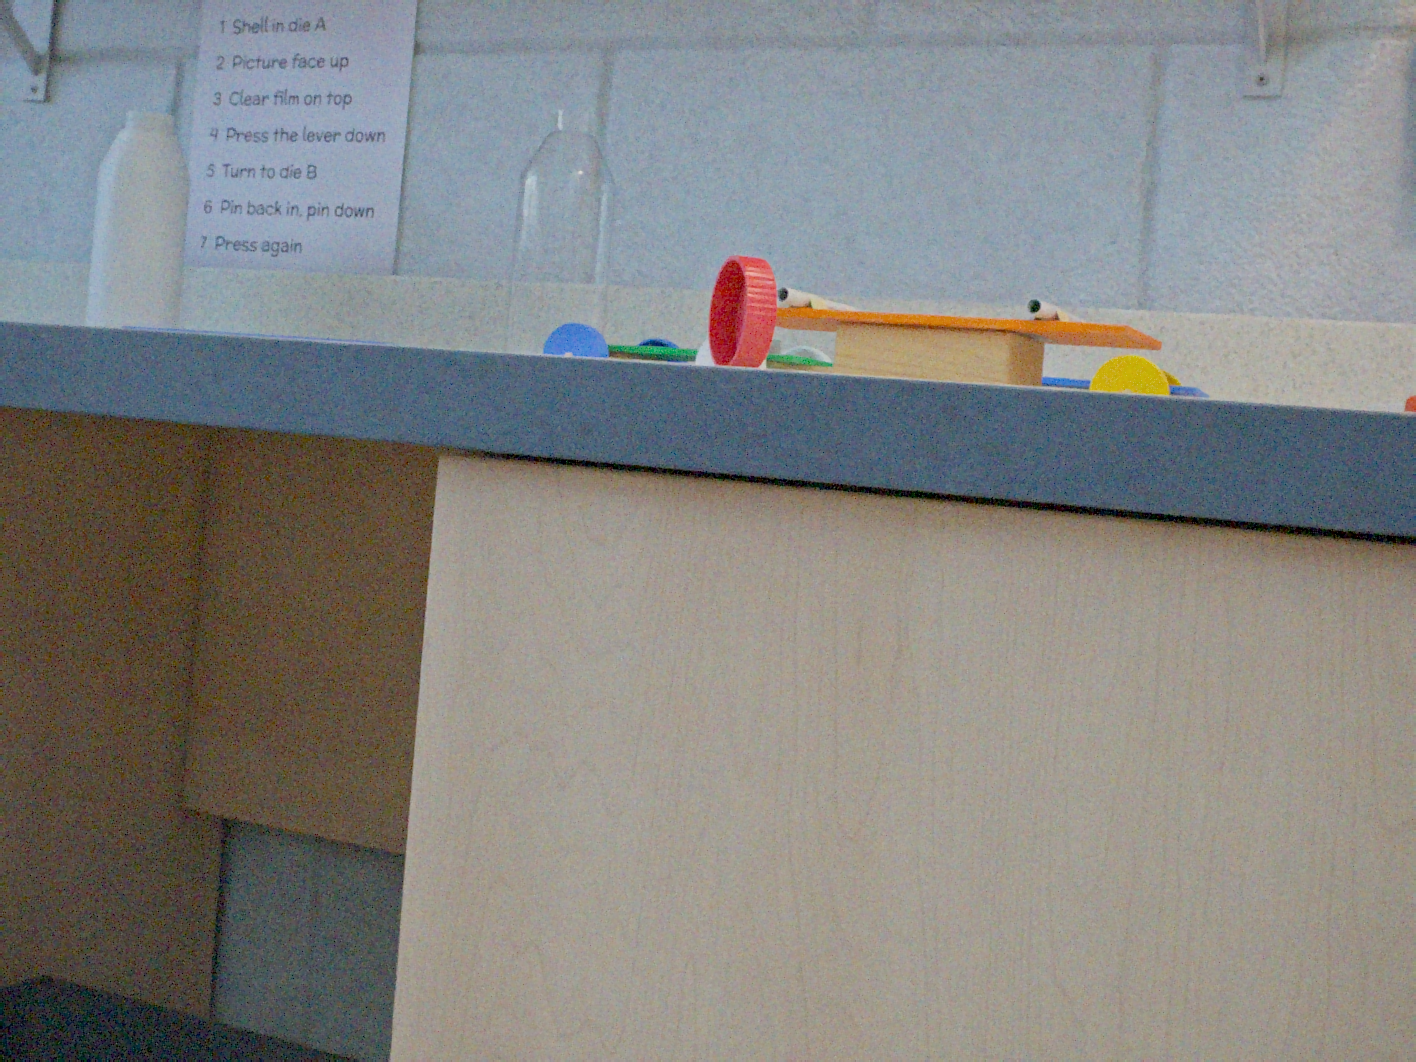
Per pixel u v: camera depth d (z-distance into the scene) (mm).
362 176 1373
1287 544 519
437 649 636
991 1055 551
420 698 638
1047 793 546
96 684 1252
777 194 1235
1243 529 525
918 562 564
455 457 635
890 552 568
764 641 585
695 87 1262
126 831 1291
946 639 560
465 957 628
